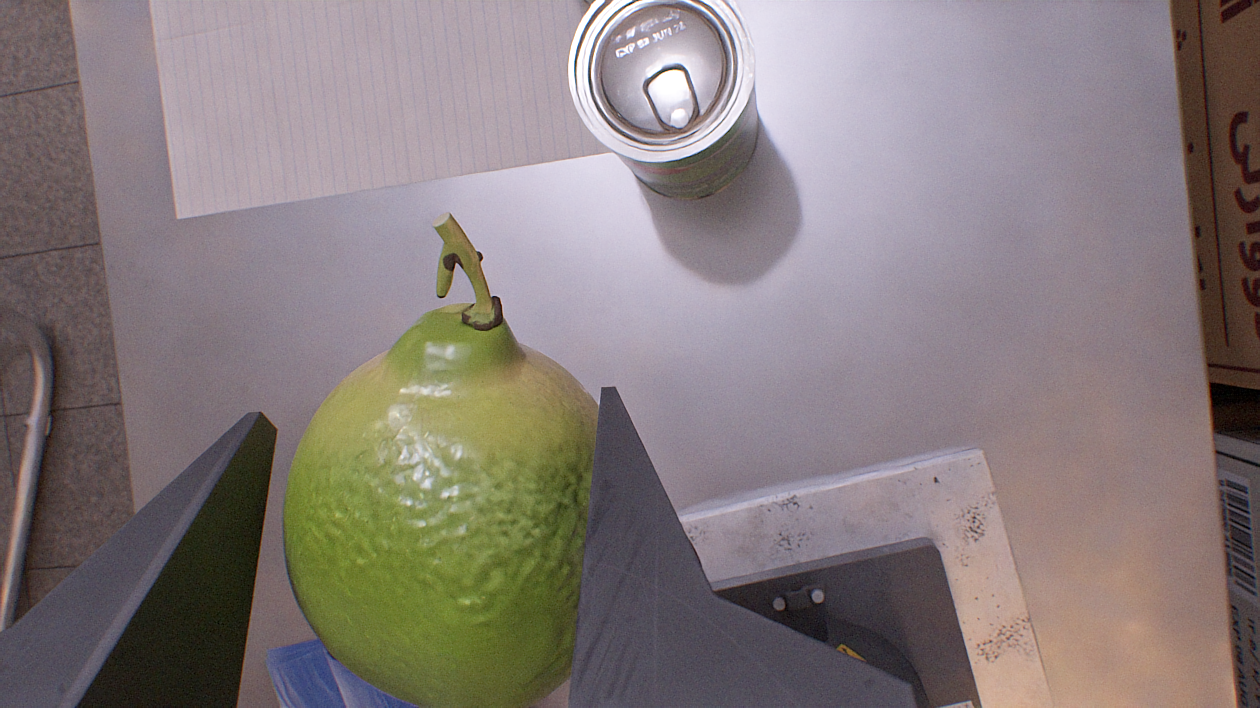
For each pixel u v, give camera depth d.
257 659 0.469
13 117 1.472
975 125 0.387
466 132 0.432
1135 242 0.377
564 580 0.124
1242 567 0.511
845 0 0.395
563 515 0.124
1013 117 0.384
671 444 0.420
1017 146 0.384
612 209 0.420
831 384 0.404
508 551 0.118
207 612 0.118
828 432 0.405
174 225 0.466
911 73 0.391
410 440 0.118
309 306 0.453
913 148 0.392
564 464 0.125
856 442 0.403
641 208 0.417
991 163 0.386
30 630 0.103
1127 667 0.385
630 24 0.307
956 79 0.387
